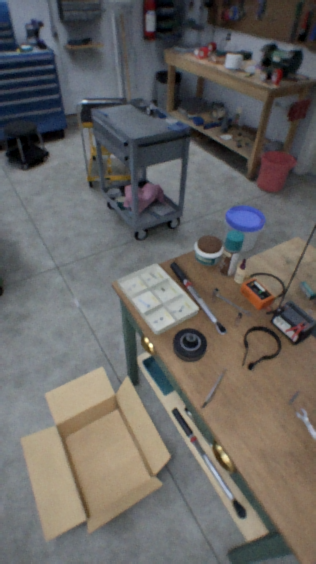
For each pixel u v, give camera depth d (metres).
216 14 3.710
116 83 4.396
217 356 0.994
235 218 2.504
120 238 2.678
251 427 0.845
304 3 2.849
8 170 3.477
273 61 2.897
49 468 1.288
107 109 2.398
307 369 0.968
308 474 0.770
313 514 0.714
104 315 2.100
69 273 2.371
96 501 1.377
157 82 4.409
